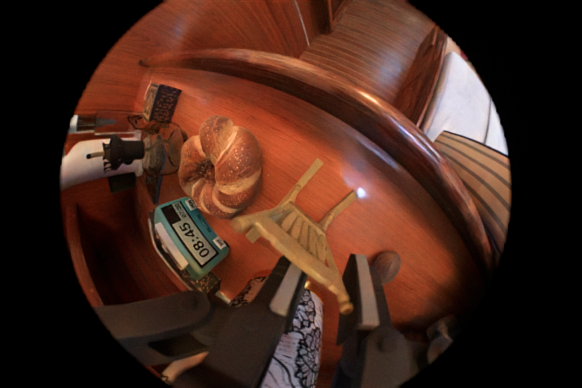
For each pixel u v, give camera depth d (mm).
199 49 77
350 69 681
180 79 138
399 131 55
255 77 94
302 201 123
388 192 97
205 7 138
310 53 724
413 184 88
